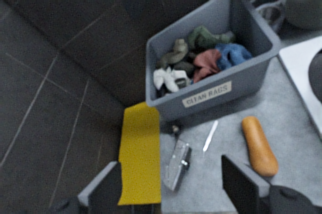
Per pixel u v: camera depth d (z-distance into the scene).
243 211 0.065
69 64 0.718
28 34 0.566
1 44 0.480
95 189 0.062
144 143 0.834
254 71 0.340
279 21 0.429
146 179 0.729
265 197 0.054
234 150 0.380
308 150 0.310
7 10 0.517
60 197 0.553
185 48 0.510
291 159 0.317
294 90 0.371
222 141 0.404
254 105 0.403
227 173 0.082
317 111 0.319
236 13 0.462
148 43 0.557
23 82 0.517
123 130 0.969
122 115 1.064
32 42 0.574
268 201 0.052
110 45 0.680
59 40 0.644
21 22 0.552
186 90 0.365
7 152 0.439
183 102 0.419
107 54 0.720
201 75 0.404
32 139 0.506
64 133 0.620
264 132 0.364
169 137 0.495
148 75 0.470
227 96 0.417
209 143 0.420
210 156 0.403
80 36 0.634
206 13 0.494
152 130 0.845
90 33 0.626
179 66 0.530
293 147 0.324
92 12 0.557
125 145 0.901
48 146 0.550
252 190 0.057
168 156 0.467
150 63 0.507
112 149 0.885
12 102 0.476
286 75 0.395
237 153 0.374
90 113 0.780
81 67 0.780
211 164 0.393
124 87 0.939
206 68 0.403
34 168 0.494
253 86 0.390
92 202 0.060
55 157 0.566
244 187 0.063
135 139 0.881
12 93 0.481
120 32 0.630
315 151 0.304
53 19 0.570
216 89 0.383
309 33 0.413
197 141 0.440
